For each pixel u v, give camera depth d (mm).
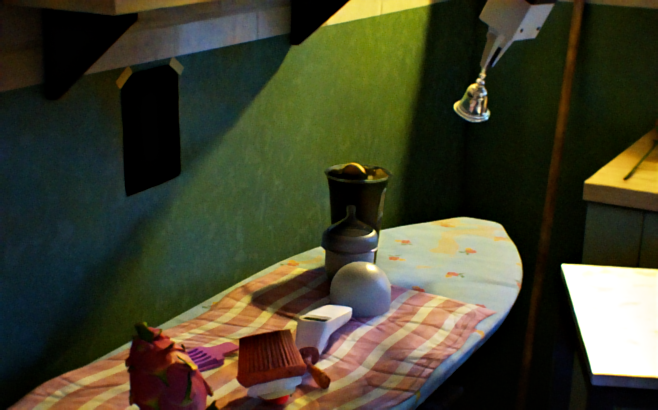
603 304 1474
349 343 1356
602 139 2556
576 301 1482
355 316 1436
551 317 2725
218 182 1753
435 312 1461
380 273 1450
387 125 2285
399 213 2416
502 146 2676
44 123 1378
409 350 1340
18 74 1324
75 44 1329
